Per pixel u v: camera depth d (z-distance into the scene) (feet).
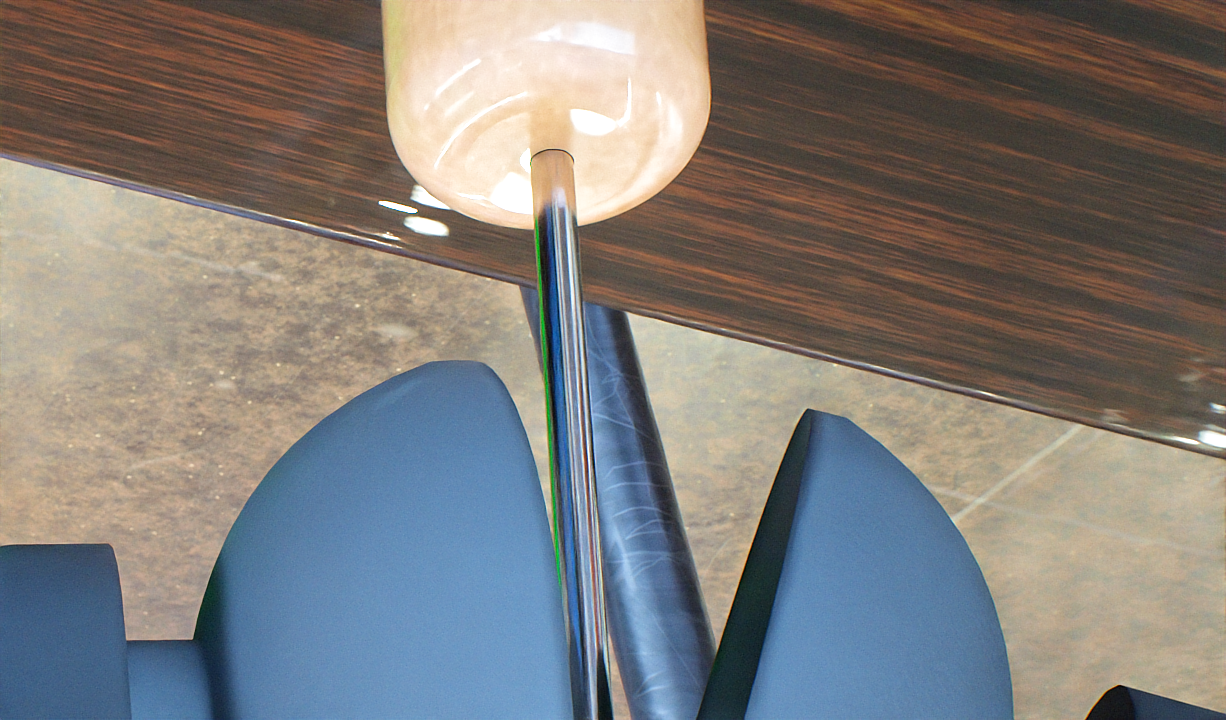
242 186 1.049
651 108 0.525
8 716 0.383
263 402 5.658
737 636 0.482
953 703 0.378
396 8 0.545
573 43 0.517
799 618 0.370
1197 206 1.046
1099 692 6.624
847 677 0.368
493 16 0.521
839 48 0.976
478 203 0.549
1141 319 1.108
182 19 0.971
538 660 0.366
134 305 5.384
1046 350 1.127
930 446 5.740
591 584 0.481
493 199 0.547
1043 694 6.638
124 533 6.106
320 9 0.965
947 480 5.849
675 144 0.535
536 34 0.518
